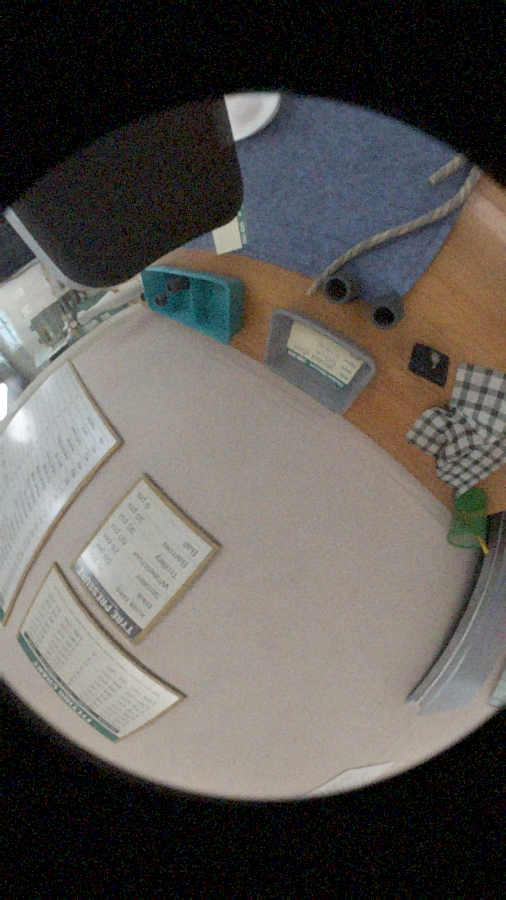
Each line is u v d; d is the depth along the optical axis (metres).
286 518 0.265
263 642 0.180
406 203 0.052
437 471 0.261
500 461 0.153
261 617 0.198
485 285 0.062
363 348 0.218
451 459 0.212
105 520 0.211
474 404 0.154
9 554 0.114
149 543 0.213
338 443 0.332
